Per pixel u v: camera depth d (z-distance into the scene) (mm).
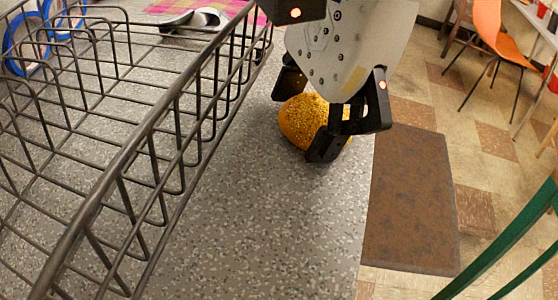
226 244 251
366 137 344
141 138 152
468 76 2290
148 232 252
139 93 373
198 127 230
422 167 1570
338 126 264
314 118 307
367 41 215
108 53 438
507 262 1192
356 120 250
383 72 239
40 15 375
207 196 281
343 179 303
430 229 1319
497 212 1393
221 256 244
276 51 453
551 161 1689
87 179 282
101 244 238
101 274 220
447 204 1416
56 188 270
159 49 445
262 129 342
